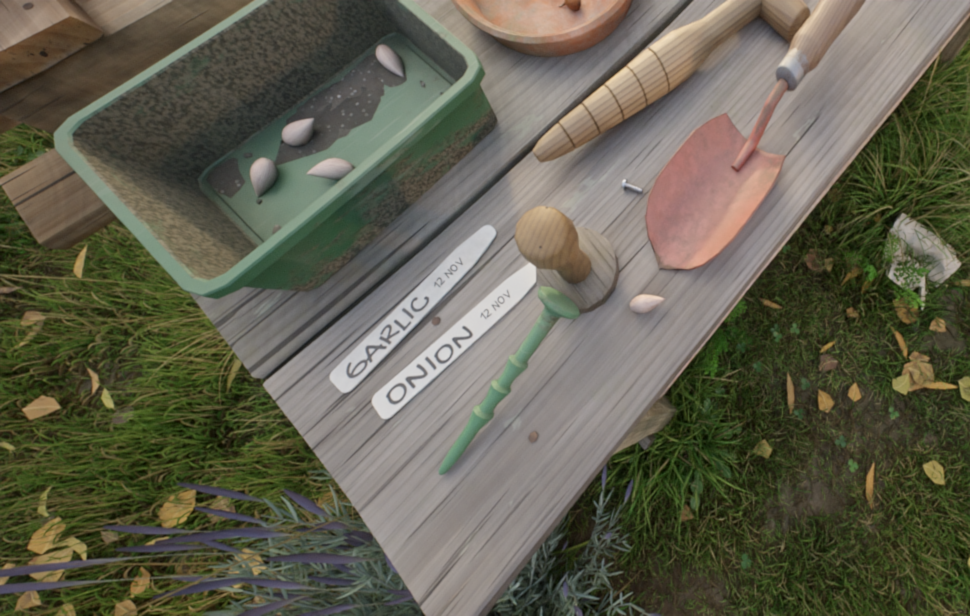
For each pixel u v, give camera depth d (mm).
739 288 303
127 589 838
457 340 289
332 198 263
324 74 350
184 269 249
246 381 963
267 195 321
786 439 922
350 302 302
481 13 368
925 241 987
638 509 870
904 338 986
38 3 333
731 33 354
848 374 961
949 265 975
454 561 252
